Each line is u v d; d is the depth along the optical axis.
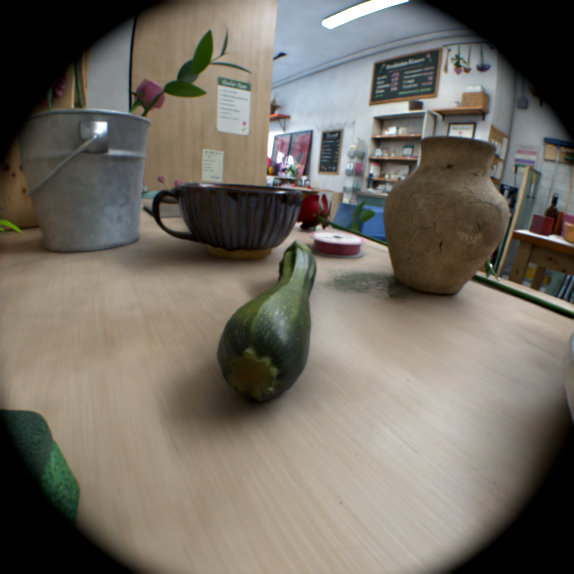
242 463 0.091
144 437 0.096
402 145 3.655
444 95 3.062
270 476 0.088
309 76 4.899
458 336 0.186
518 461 0.094
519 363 0.158
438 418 0.116
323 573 0.062
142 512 0.072
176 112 1.421
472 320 0.211
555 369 0.153
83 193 0.272
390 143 3.685
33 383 0.111
